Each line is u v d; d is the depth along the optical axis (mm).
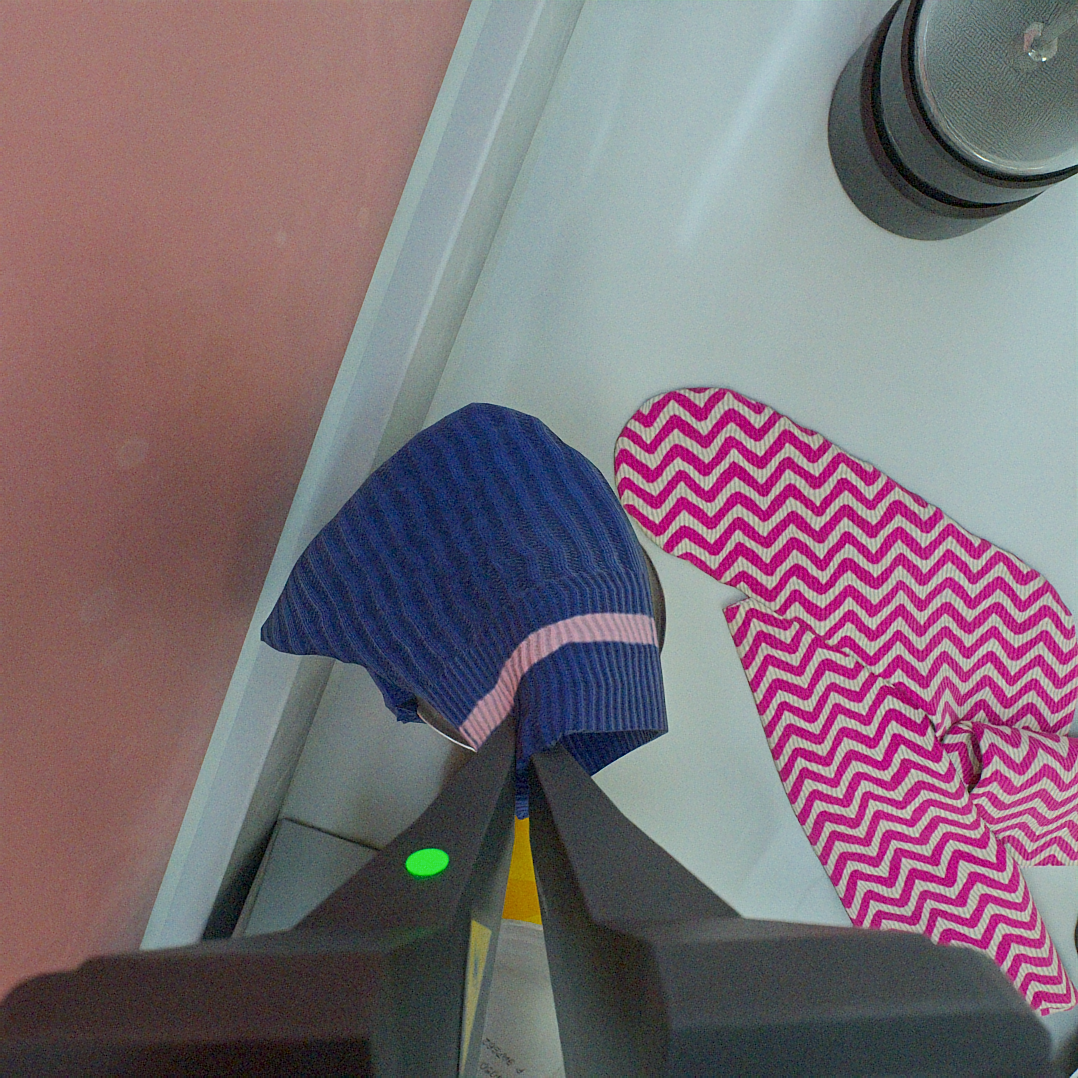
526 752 104
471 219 196
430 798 278
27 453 86
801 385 253
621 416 254
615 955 56
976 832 275
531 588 128
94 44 71
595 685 112
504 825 97
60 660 111
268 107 107
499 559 136
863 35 234
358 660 147
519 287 246
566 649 116
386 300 189
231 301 119
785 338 251
